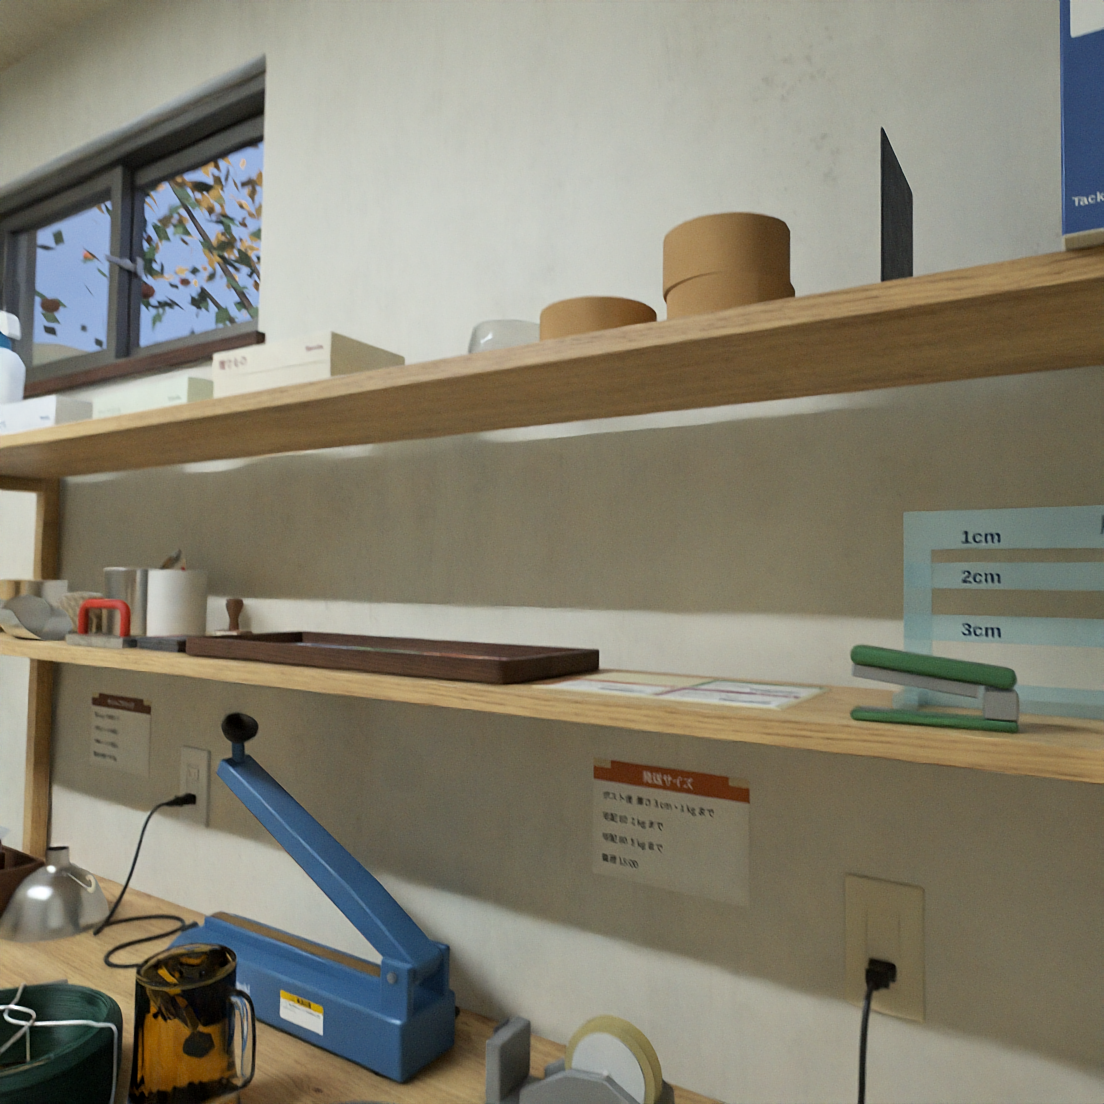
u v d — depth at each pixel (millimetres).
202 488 1364
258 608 1276
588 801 953
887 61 809
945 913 751
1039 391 728
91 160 1650
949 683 545
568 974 957
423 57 1140
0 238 1879
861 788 794
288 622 1238
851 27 829
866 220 814
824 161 838
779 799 835
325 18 1251
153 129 1538
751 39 885
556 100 1018
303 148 1265
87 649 1046
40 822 1552
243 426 992
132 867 1245
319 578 1207
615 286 962
